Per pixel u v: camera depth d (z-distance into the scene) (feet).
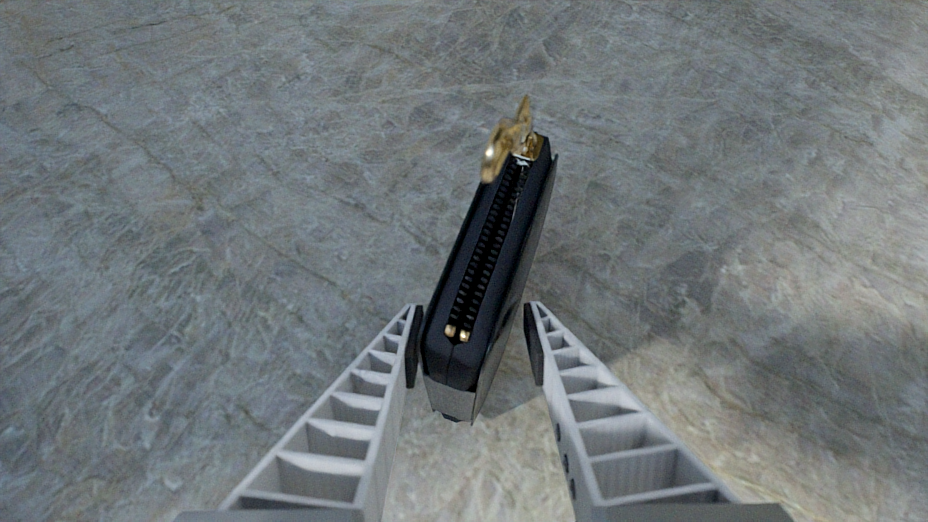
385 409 0.329
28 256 0.849
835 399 0.765
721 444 0.735
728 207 0.912
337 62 1.053
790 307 0.829
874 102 1.026
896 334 0.811
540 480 0.710
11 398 0.749
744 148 0.970
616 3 1.144
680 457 0.284
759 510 0.232
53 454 0.716
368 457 0.284
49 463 0.711
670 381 0.773
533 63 1.059
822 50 1.088
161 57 1.052
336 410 0.352
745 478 0.715
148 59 1.049
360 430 0.310
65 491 0.696
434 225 0.887
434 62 1.057
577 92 1.026
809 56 1.080
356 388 0.382
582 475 0.270
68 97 1.001
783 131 0.990
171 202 0.899
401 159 0.947
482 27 1.104
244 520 0.234
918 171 0.952
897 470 0.723
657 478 0.290
